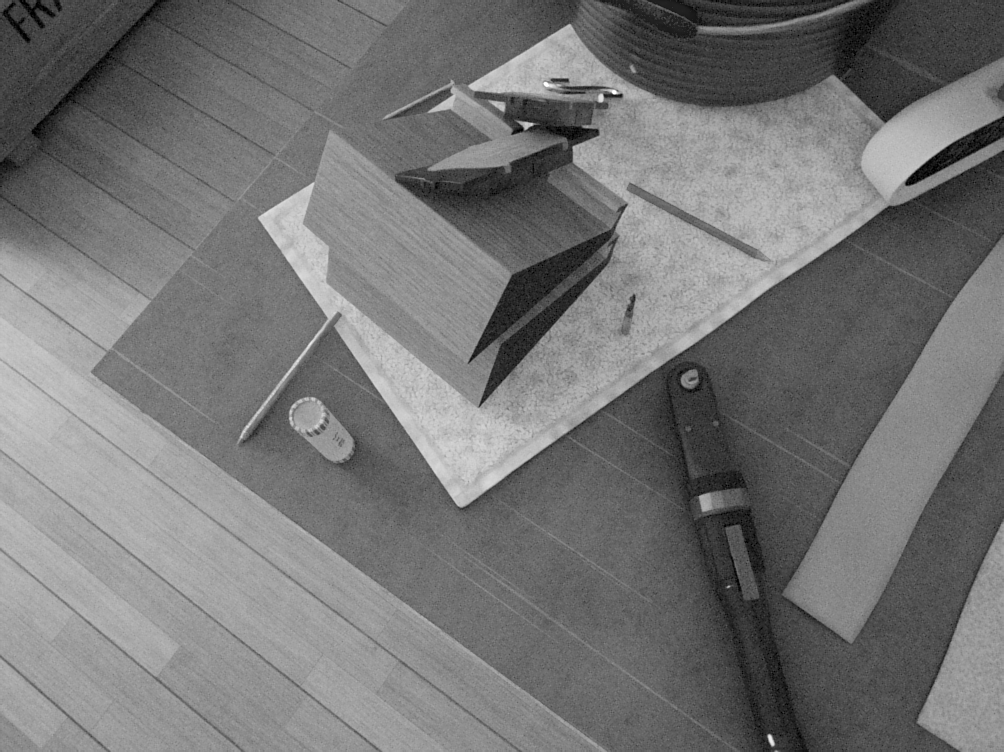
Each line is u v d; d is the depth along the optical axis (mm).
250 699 1394
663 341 595
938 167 595
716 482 527
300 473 585
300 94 1786
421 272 515
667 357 591
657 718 519
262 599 1446
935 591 533
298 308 626
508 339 536
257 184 664
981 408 567
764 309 602
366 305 605
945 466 553
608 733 518
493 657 537
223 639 1428
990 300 592
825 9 494
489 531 563
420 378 597
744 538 517
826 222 617
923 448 560
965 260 605
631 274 613
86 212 1724
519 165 505
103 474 1538
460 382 581
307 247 638
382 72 691
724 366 590
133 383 615
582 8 617
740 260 611
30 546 1502
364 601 1434
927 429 564
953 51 663
